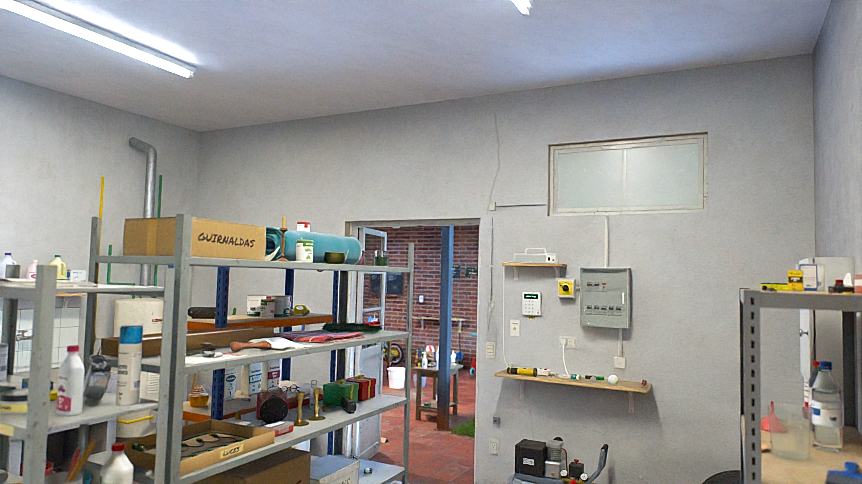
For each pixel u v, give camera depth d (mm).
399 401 3136
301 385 3472
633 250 3753
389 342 9115
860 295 1452
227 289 2730
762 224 3431
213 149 5559
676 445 3566
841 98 2511
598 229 3863
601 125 3898
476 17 3022
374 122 4734
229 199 5421
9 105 4164
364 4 2908
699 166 3650
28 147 4276
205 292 5487
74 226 4573
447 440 5769
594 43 3315
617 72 3767
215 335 2404
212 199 5523
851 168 2312
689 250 3602
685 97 3669
